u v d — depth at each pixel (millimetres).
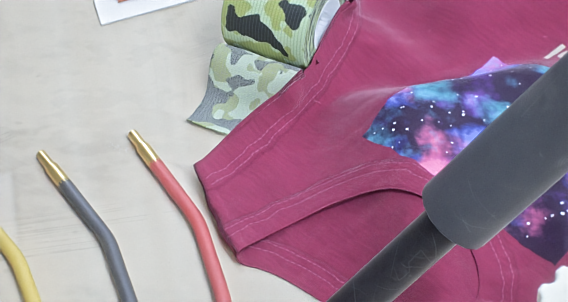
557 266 677
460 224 420
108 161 766
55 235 737
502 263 687
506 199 412
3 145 779
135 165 763
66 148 774
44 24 835
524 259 686
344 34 784
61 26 832
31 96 800
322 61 773
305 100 768
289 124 765
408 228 438
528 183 408
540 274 679
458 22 794
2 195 757
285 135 762
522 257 687
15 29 834
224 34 781
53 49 821
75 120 786
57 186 758
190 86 795
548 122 397
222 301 695
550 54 783
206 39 817
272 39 765
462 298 671
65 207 748
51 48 822
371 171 727
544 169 405
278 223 726
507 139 406
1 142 780
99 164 765
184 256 723
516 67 763
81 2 844
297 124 767
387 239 704
